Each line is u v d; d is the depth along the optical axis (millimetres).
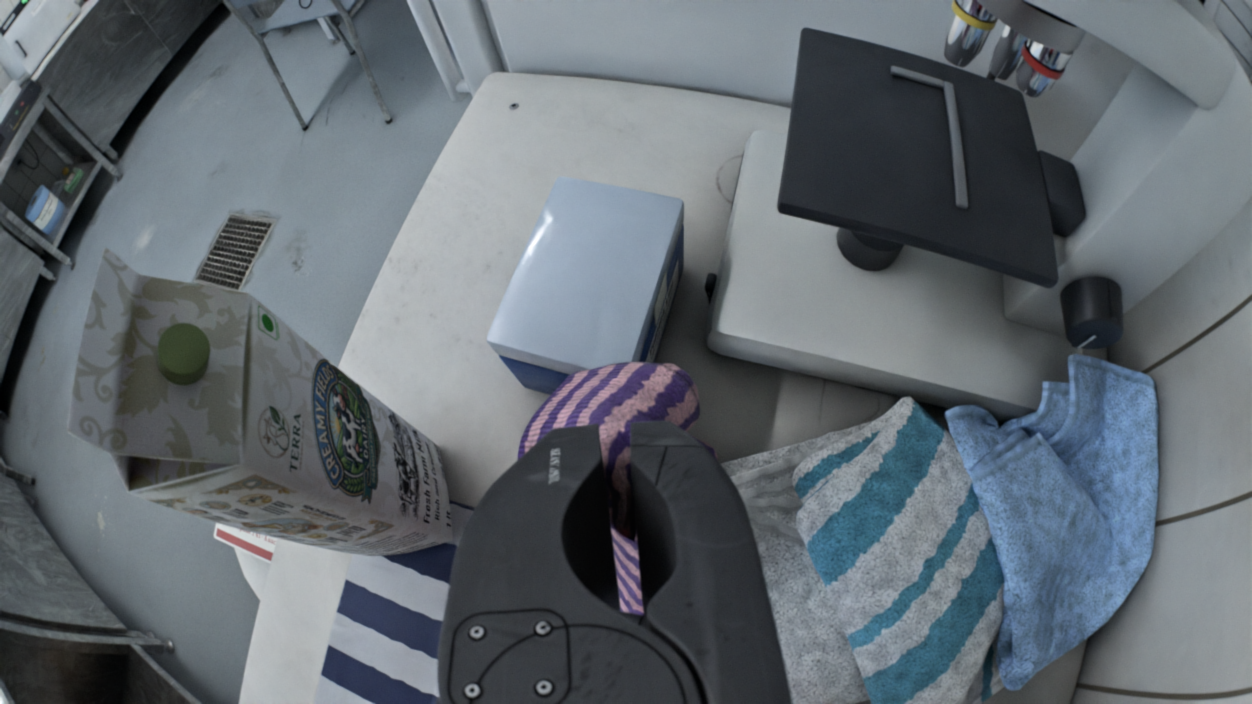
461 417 376
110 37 1633
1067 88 316
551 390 358
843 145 235
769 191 359
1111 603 229
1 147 1117
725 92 483
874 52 259
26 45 1082
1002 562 244
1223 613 129
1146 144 154
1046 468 260
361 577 340
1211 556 163
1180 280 246
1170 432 241
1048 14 127
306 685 313
